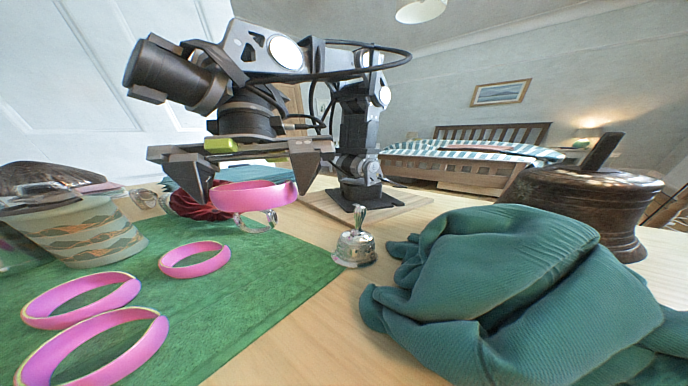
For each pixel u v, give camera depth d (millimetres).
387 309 176
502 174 1791
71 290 220
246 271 255
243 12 2131
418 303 148
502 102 2957
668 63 2061
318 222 393
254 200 165
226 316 193
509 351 109
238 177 632
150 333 158
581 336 109
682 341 111
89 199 256
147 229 377
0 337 178
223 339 171
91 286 231
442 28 2588
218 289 227
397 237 331
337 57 256
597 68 2334
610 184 231
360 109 363
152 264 274
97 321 177
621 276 134
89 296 222
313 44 220
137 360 147
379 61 307
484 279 143
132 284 217
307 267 259
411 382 141
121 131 767
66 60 633
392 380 143
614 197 233
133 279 222
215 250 303
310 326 184
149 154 179
